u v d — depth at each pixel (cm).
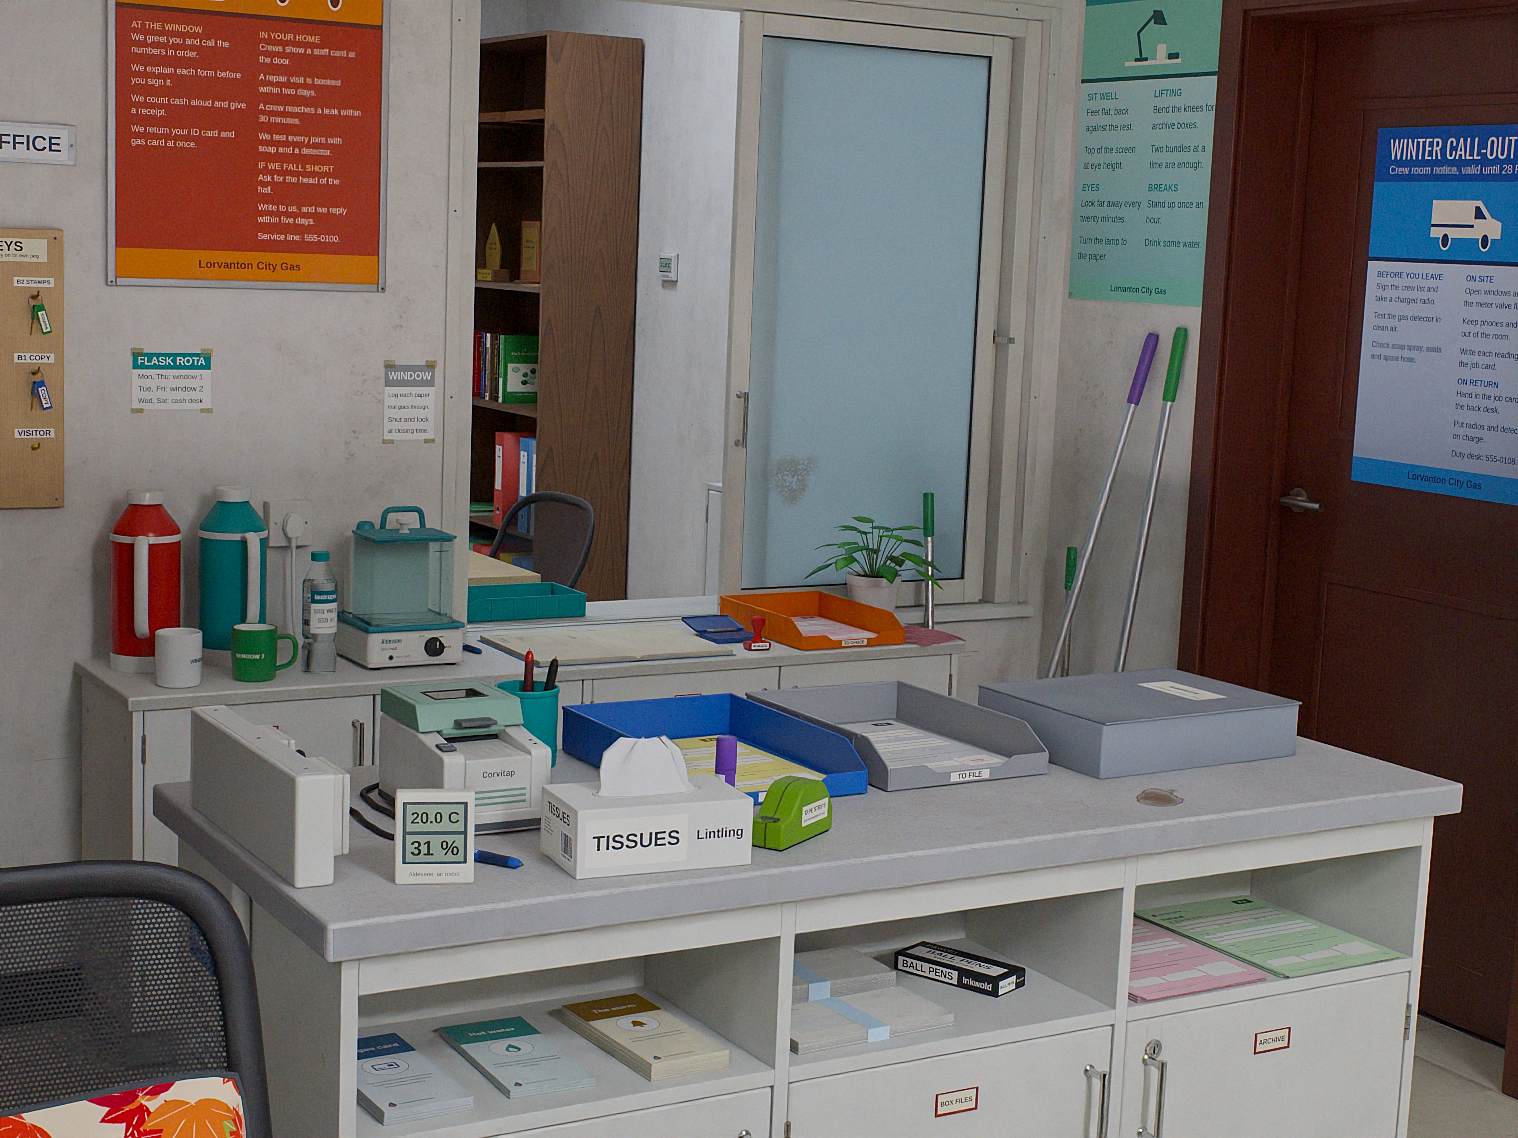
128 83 408.5
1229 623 488.4
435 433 449.6
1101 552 515.3
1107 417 511.7
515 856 243.2
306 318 432.8
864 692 315.9
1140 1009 276.0
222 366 425.8
